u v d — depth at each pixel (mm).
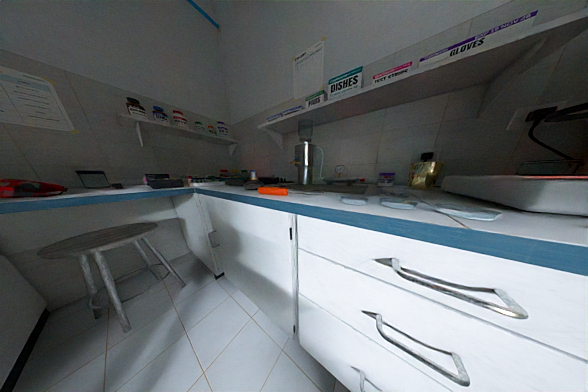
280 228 343
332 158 780
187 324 583
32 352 495
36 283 608
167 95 872
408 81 410
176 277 735
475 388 184
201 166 1103
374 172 673
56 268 643
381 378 280
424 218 162
